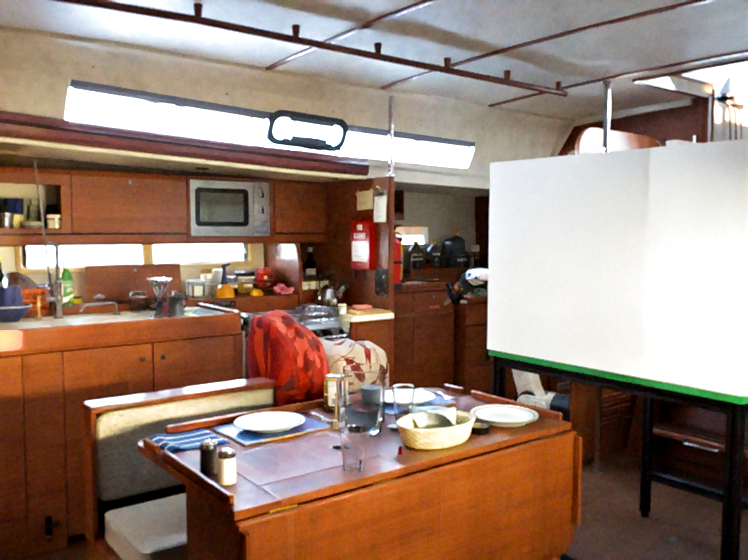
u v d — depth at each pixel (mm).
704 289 1931
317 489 1625
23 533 2796
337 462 1811
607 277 2171
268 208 4116
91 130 3027
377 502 1706
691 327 1965
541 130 4706
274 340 2528
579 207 2242
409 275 4927
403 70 3414
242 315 3458
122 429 2206
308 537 1589
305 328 2604
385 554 1731
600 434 3820
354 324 3731
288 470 1750
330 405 2312
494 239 2533
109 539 2115
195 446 1920
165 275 3850
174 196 3767
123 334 2988
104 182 3541
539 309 2385
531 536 2072
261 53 3089
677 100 4186
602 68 3414
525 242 2421
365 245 3978
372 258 3974
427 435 1899
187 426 2094
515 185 2446
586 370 2252
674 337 2005
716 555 2859
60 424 2859
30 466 2798
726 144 1869
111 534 2095
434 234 5333
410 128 4094
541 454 2078
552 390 5040
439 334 4483
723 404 1918
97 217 3530
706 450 3782
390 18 2614
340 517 1640
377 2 2461
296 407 2323
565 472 2154
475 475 1911
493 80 3381
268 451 1897
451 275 5154
